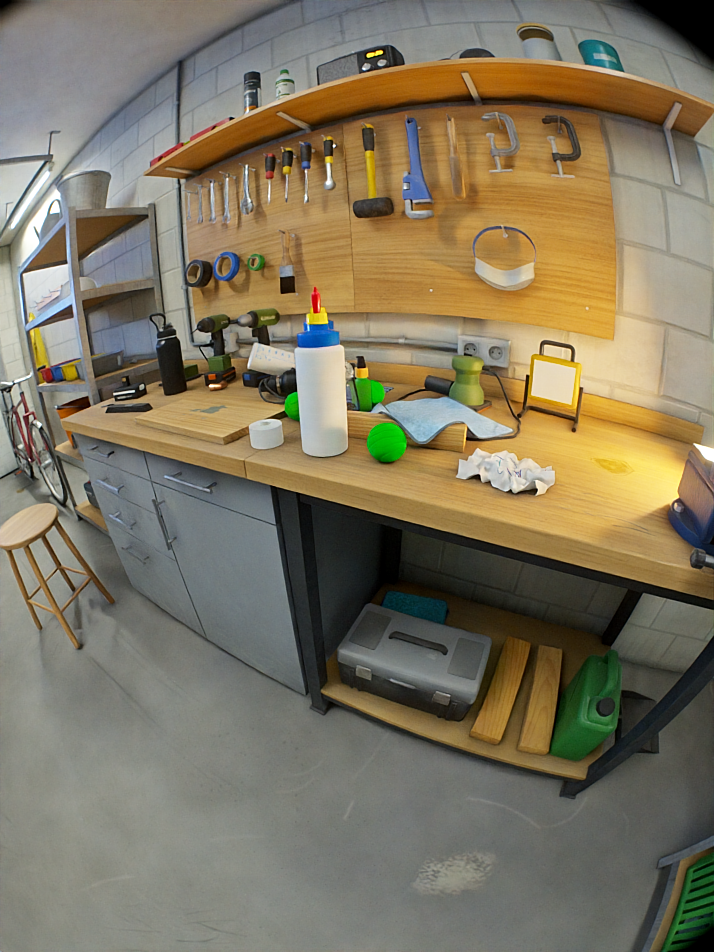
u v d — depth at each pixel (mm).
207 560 997
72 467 3119
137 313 1638
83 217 996
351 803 802
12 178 1177
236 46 639
